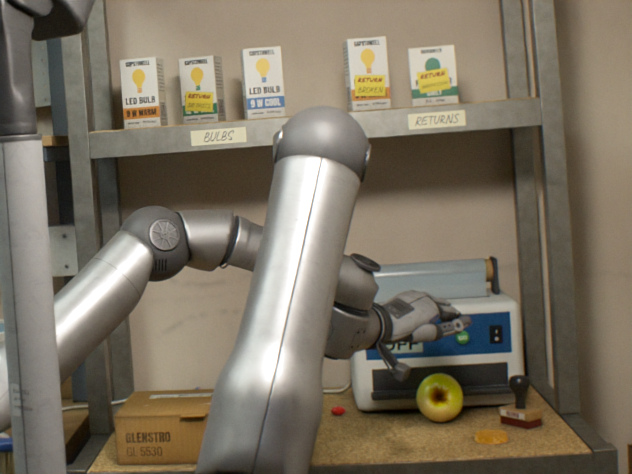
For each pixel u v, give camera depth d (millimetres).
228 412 1028
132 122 1961
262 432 1008
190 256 1476
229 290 2177
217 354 2184
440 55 1845
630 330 2032
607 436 2043
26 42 1145
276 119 1845
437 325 1629
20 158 1126
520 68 2012
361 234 2127
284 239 1092
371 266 1501
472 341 1841
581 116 2044
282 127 1162
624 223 2031
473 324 1840
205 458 1032
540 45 1761
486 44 2076
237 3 2165
